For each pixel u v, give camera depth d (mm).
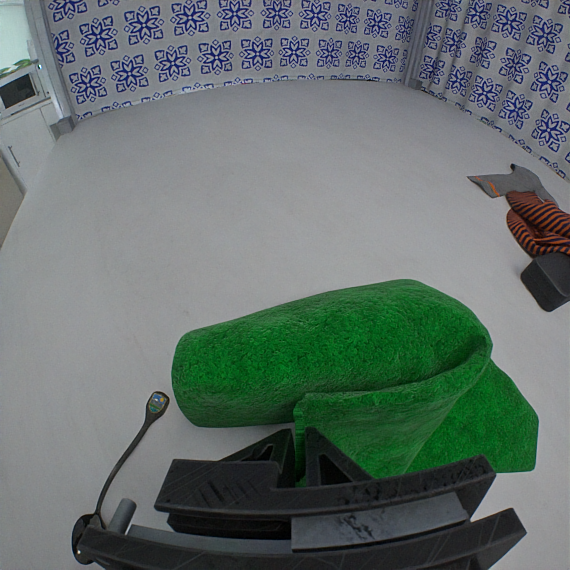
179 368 110
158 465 155
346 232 301
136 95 602
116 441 161
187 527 56
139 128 491
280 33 627
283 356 116
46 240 281
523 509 131
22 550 91
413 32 702
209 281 252
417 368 122
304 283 255
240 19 558
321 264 270
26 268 251
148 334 215
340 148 432
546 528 116
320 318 128
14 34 1420
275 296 245
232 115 520
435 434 171
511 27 444
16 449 139
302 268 266
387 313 126
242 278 256
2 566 74
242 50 635
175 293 242
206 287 248
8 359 184
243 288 249
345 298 139
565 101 421
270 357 116
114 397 180
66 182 366
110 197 333
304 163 392
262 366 114
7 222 1161
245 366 113
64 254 267
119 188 347
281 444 92
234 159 393
